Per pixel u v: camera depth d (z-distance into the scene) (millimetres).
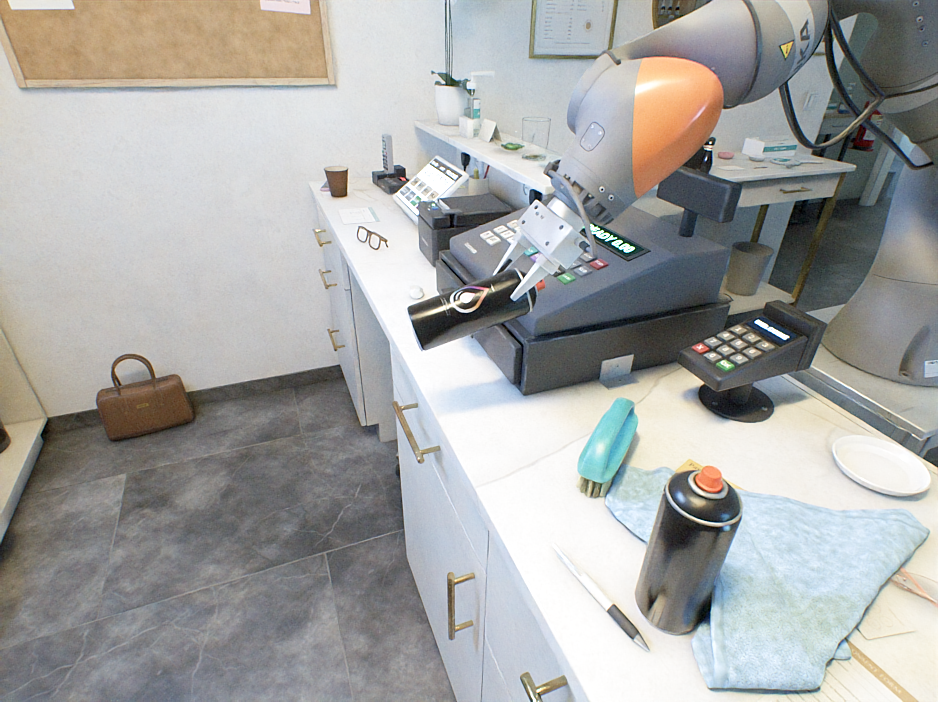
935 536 619
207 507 1780
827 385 985
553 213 666
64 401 2050
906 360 963
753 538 596
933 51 708
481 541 759
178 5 1591
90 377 2042
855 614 508
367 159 2028
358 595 1516
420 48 1907
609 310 827
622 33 2159
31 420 1964
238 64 1718
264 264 2078
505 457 717
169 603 1483
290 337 2271
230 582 1543
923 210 916
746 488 678
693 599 479
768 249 2764
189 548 1639
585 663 485
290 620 1448
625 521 613
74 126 1651
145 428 2057
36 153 1649
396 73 1918
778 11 603
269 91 1799
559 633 509
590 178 614
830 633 489
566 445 741
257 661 1353
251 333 2197
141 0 1555
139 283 1943
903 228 939
